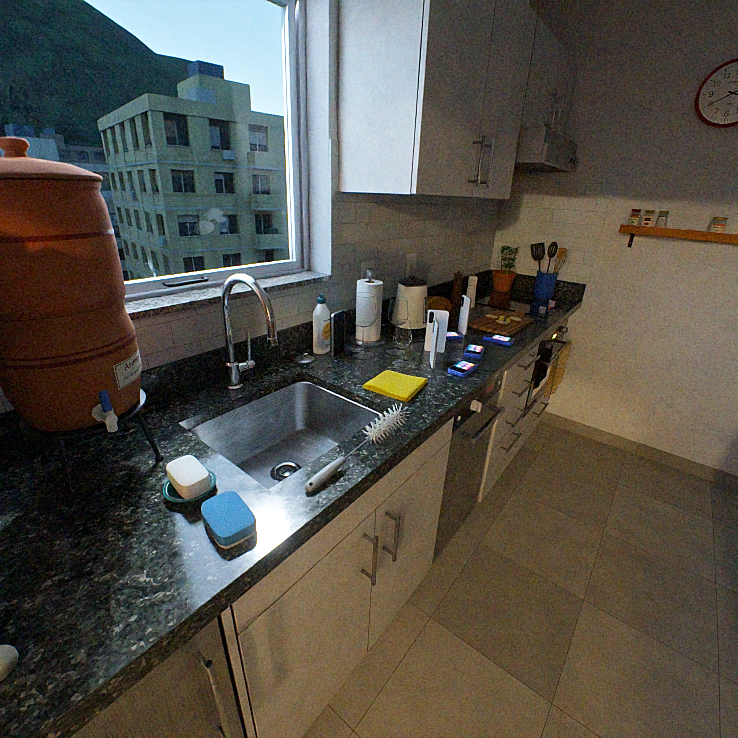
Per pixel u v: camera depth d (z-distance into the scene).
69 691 0.430
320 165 1.317
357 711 1.152
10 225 0.524
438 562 1.656
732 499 2.067
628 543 1.778
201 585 0.564
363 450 0.885
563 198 2.257
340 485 0.776
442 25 1.049
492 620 1.429
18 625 0.494
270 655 0.763
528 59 1.528
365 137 1.221
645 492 2.105
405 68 1.075
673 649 1.339
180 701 0.590
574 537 1.804
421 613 1.446
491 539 1.780
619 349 2.315
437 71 1.089
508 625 1.412
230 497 0.691
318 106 1.249
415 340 1.573
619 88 1.949
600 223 2.178
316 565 0.806
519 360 1.657
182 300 1.037
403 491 1.059
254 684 0.747
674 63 1.790
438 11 1.019
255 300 1.208
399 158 1.170
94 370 0.651
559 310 2.108
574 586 1.567
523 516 1.918
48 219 0.548
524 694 1.206
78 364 0.630
